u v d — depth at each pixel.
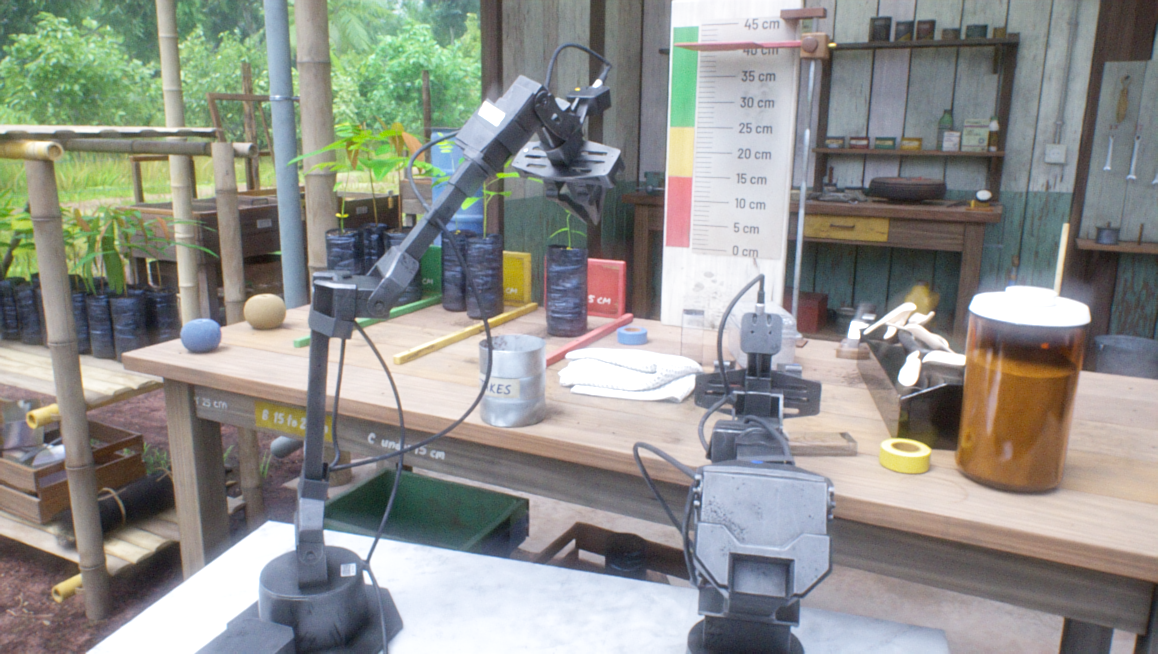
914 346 1.279
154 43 42.406
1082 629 1.531
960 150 4.184
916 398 1.152
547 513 2.730
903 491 1.031
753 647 0.875
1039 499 1.012
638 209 4.470
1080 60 3.942
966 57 4.149
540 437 1.206
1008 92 4.087
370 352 1.627
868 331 1.471
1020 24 4.020
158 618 1.077
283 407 1.501
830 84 4.447
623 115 4.764
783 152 1.670
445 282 1.962
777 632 0.866
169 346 1.658
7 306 2.556
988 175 4.261
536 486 1.285
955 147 4.121
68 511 2.304
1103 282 4.078
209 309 4.806
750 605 0.713
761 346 0.961
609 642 1.035
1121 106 3.851
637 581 1.172
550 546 1.760
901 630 1.064
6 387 3.951
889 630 1.064
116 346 2.343
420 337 1.742
